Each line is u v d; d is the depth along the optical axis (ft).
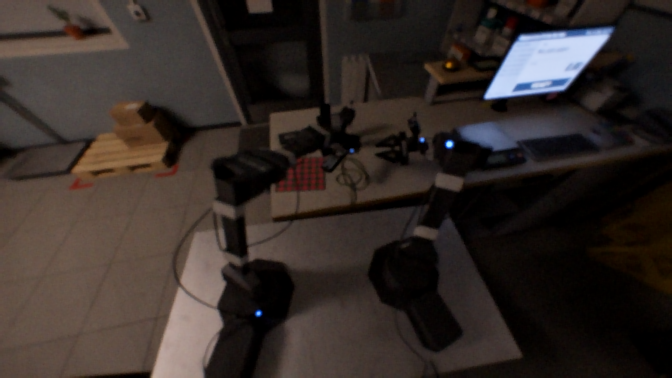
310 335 1.860
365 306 1.997
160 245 5.612
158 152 7.201
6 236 5.775
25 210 6.281
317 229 2.483
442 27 7.419
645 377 4.005
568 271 5.188
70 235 5.794
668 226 4.311
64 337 4.399
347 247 2.349
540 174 3.217
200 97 7.588
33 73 6.169
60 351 4.256
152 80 6.895
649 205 4.915
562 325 4.509
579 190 4.151
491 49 6.131
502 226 5.047
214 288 2.095
